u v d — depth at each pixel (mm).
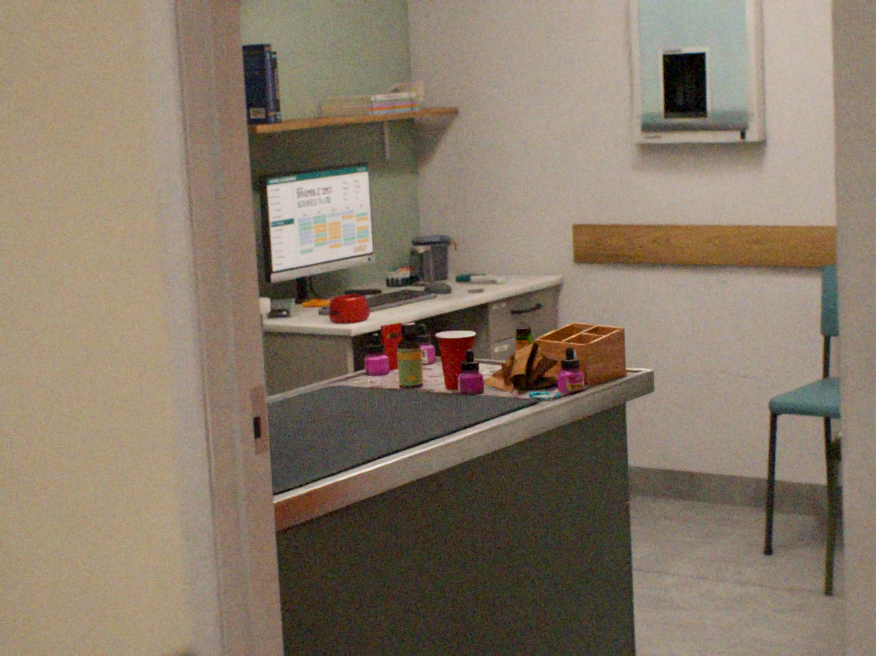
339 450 3190
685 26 5947
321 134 6255
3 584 801
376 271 6536
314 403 3640
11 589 804
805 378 5961
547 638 3574
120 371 853
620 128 6208
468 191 6595
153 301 869
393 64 6570
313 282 6251
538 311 6337
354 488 2999
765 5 5847
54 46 812
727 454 6163
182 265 2621
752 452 6109
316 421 3458
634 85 6080
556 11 6281
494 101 6476
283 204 5833
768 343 6017
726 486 6176
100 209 839
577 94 6283
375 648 3121
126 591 862
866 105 2012
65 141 820
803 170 5858
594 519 3704
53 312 818
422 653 3234
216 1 2608
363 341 6367
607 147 6247
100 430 844
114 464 853
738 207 6005
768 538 5552
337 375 5523
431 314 5778
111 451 851
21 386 805
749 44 5827
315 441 3277
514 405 3508
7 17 790
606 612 3758
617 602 3793
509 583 3455
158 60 2589
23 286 803
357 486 3005
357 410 3544
